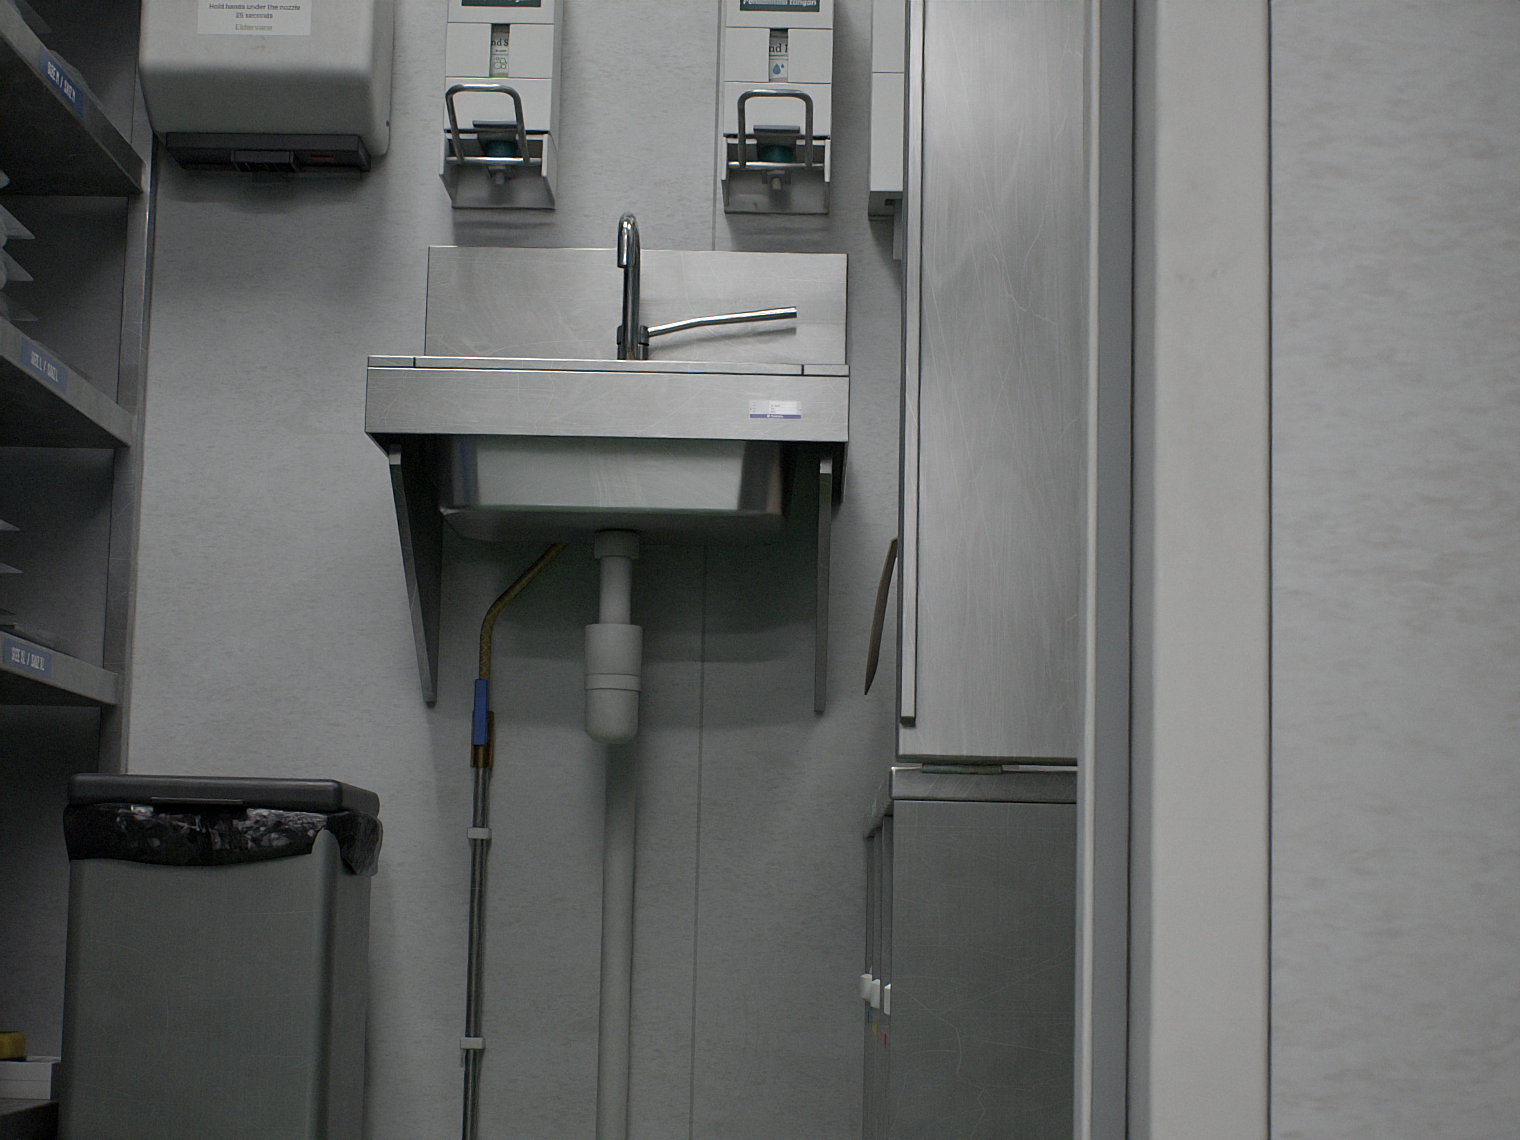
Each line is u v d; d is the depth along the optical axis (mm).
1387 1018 783
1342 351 807
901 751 2020
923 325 2095
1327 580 799
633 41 3044
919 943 2025
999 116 2133
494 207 3016
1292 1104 780
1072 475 2067
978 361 2088
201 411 2997
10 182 2952
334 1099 2632
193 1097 2589
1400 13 820
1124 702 842
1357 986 784
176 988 2602
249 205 3025
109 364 3004
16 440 2928
